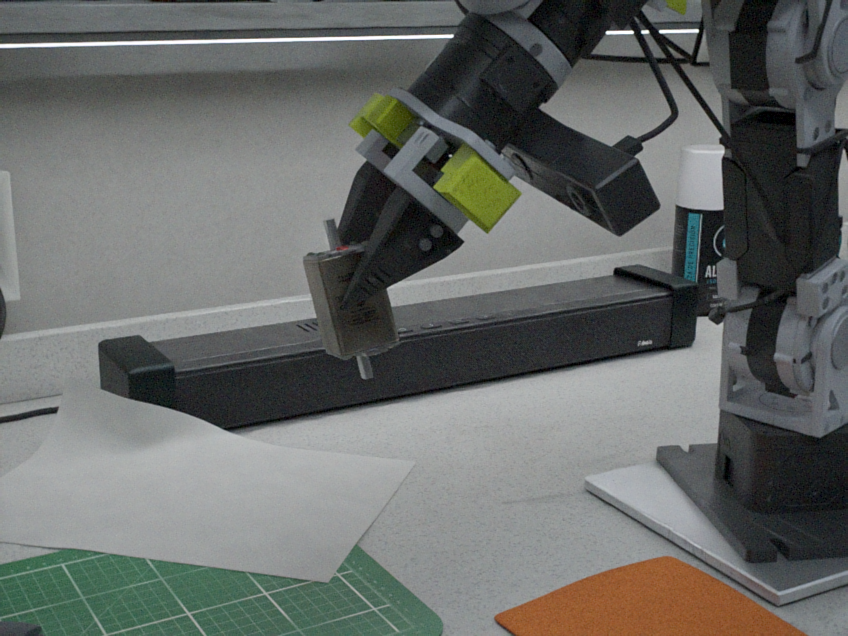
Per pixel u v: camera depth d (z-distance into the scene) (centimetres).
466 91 55.8
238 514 85.7
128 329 112.0
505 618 72.0
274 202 120.4
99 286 113.5
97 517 85.6
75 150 109.3
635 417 105.9
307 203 122.3
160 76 111.5
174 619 71.9
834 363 79.3
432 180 54.0
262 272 121.6
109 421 97.3
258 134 117.8
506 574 78.1
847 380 81.6
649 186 56.2
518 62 54.8
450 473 93.8
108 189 111.7
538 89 55.4
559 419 105.3
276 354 102.2
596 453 97.9
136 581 76.3
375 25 99.3
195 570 77.8
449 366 111.2
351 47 120.5
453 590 76.0
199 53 112.9
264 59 116.2
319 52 118.9
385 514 86.6
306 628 71.0
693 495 86.3
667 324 123.7
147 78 111.0
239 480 92.0
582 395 111.3
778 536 79.2
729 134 76.4
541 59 55.8
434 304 118.1
